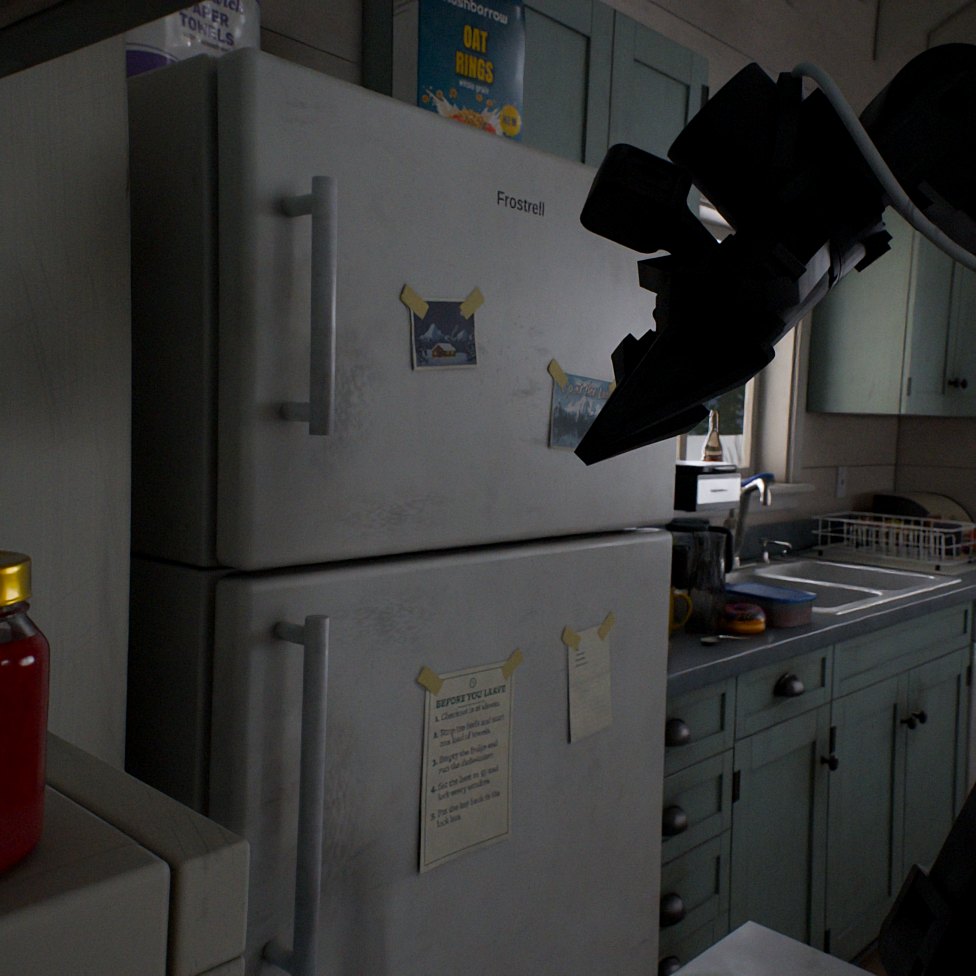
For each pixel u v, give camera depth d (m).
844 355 3.392
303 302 0.963
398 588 1.080
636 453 1.396
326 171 0.972
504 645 1.217
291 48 1.845
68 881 0.360
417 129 1.054
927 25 3.538
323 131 0.967
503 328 1.174
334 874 1.046
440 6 1.400
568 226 1.249
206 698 0.992
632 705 1.432
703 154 0.544
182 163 0.975
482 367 1.152
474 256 1.130
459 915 1.192
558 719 1.307
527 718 1.260
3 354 0.816
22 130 0.817
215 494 0.981
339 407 1.003
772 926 2.178
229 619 0.952
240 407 0.931
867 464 3.899
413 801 1.122
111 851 0.382
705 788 1.939
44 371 0.840
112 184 0.871
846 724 2.386
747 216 0.550
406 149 1.045
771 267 0.449
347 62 1.938
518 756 1.252
